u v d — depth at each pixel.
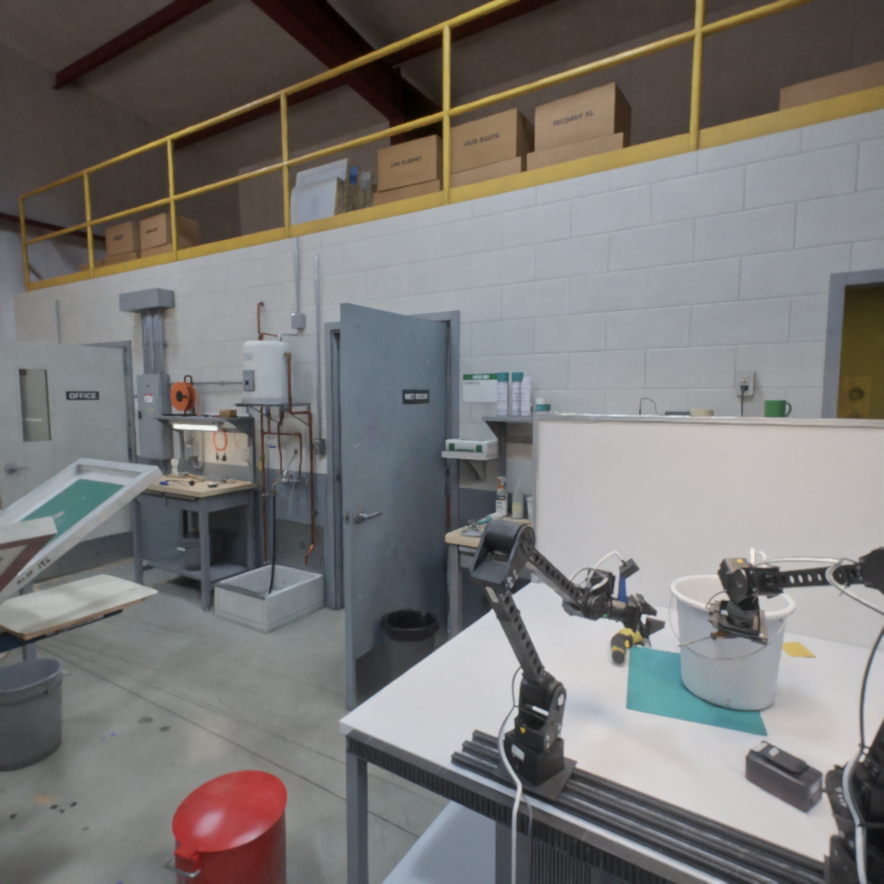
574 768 1.205
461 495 3.500
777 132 2.536
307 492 4.223
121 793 2.277
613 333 2.932
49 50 6.426
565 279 3.047
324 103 7.105
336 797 2.239
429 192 3.975
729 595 1.248
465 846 1.711
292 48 6.137
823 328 2.458
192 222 5.827
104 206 7.327
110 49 6.183
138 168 7.680
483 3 5.381
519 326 3.210
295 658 3.400
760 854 1.014
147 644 3.606
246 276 4.406
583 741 1.332
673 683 1.591
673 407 2.803
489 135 3.669
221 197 8.785
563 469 2.339
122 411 5.366
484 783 1.192
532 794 1.146
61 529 1.820
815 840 1.049
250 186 8.907
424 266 3.522
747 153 2.562
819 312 2.461
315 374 4.090
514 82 6.460
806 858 0.986
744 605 1.236
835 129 2.390
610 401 2.966
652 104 5.704
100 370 5.179
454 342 3.431
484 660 1.730
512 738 1.192
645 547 2.181
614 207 2.885
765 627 1.316
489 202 3.254
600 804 1.120
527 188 3.125
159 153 7.920
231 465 4.675
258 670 3.257
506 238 3.214
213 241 8.695
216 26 5.877
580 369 3.039
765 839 1.023
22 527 1.093
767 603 1.573
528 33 5.738
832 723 1.413
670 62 5.593
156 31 5.715
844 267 2.405
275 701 2.930
